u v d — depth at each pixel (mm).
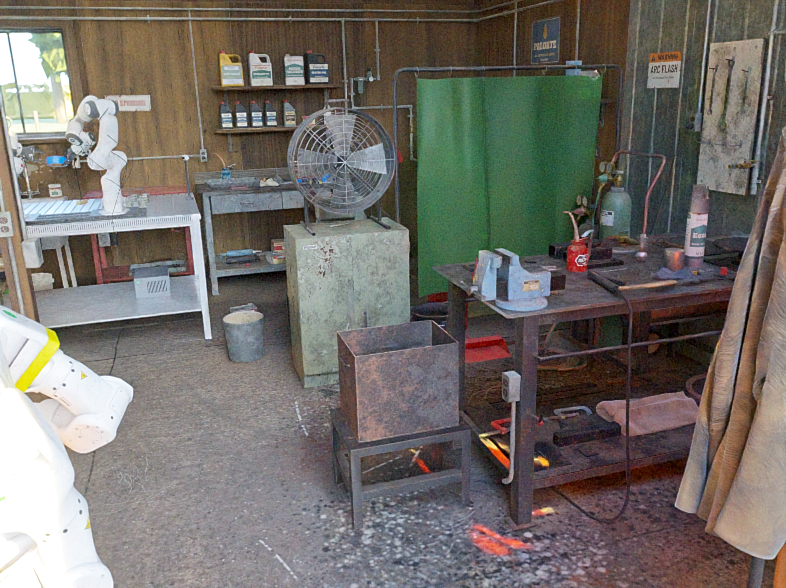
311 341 3955
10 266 3079
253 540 2673
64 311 4827
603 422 3115
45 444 954
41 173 5852
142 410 3805
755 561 1480
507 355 4446
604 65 4464
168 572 2505
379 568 2498
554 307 2489
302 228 4056
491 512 2811
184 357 4560
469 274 2960
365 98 6516
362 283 3957
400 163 6787
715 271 2911
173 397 3959
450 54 6653
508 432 3046
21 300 3113
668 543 2595
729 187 3803
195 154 6187
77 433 1441
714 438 1419
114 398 1468
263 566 2524
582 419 3148
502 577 2437
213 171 6272
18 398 960
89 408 1416
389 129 6664
